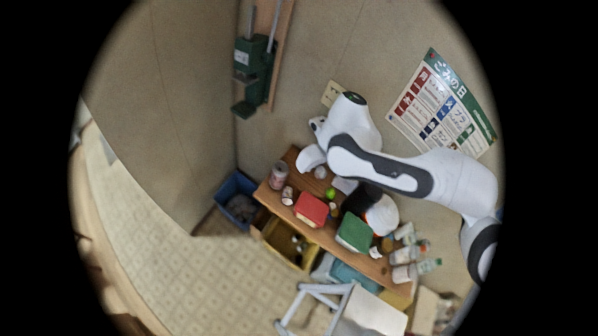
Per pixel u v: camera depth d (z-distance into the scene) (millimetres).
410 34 286
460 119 315
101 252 769
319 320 1077
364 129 360
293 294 1168
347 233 571
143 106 394
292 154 825
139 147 452
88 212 854
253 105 714
